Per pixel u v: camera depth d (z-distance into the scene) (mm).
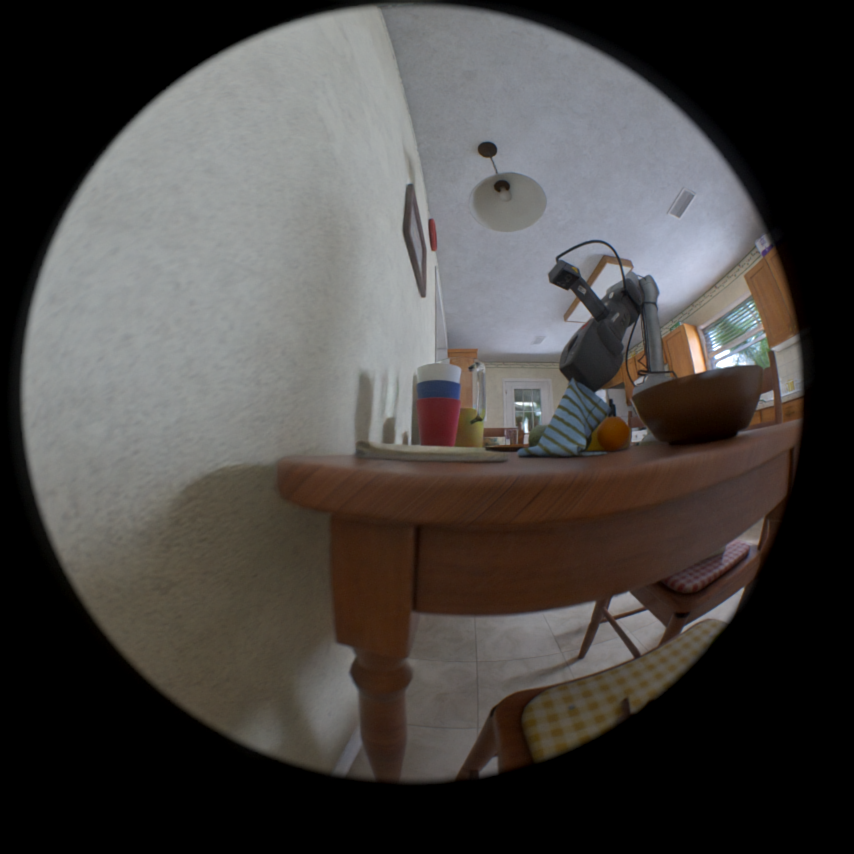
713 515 100
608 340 318
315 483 122
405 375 770
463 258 2150
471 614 134
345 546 150
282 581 182
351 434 375
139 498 74
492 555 143
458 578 142
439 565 147
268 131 126
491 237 1839
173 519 94
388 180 532
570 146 847
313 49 97
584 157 886
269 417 198
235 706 54
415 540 150
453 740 183
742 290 890
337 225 300
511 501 105
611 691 72
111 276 54
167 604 65
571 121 668
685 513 112
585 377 311
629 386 3276
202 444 127
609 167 874
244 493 160
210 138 77
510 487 106
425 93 694
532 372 4712
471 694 358
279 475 135
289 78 105
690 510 111
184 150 63
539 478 106
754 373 96
